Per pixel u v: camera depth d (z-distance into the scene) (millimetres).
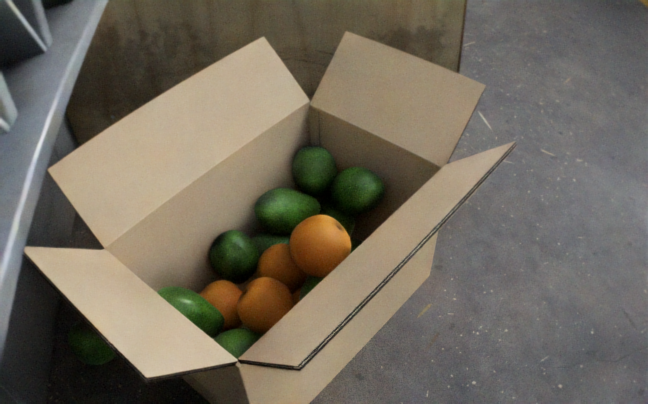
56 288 476
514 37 1262
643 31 1341
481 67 1167
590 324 745
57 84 259
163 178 643
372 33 856
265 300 669
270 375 570
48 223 820
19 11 262
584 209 883
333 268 618
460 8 822
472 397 696
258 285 680
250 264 734
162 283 718
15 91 262
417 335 759
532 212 884
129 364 426
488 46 1230
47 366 751
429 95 659
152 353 452
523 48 1226
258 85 710
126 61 844
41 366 730
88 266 547
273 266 719
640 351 708
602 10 1414
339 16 825
